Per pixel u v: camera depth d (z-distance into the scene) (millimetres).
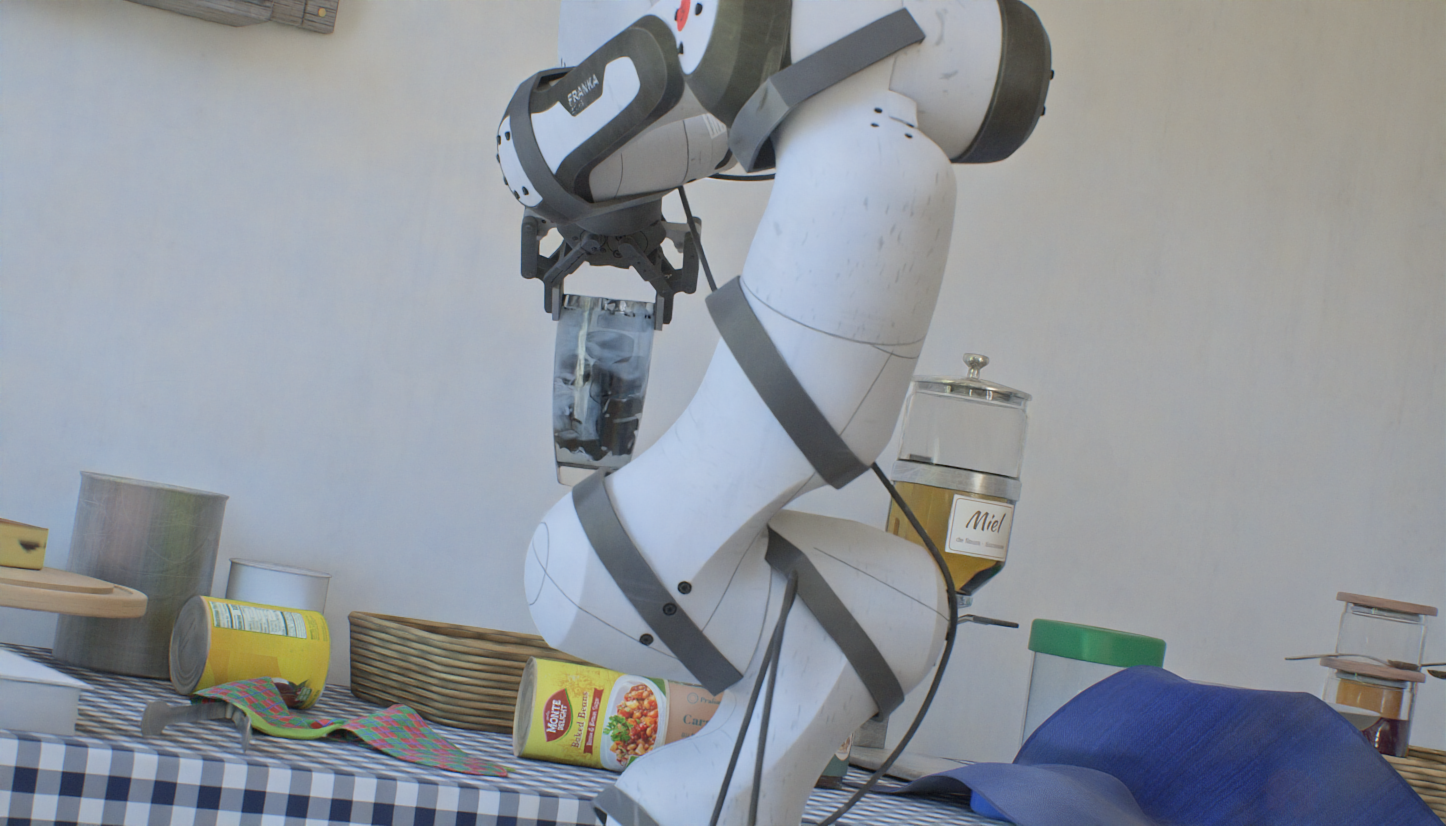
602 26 2008
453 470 2534
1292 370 3046
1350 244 3080
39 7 2314
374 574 2499
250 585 2281
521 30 2544
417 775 1867
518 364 2562
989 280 2829
